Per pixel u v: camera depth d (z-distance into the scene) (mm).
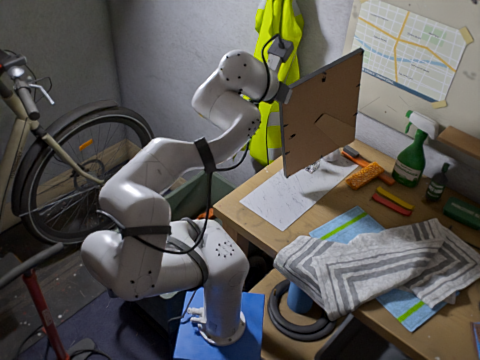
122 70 2409
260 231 1318
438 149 1405
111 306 2134
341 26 1457
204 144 889
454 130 1327
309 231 1327
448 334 1127
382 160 1553
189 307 1362
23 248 2326
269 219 1348
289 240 1301
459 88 1275
